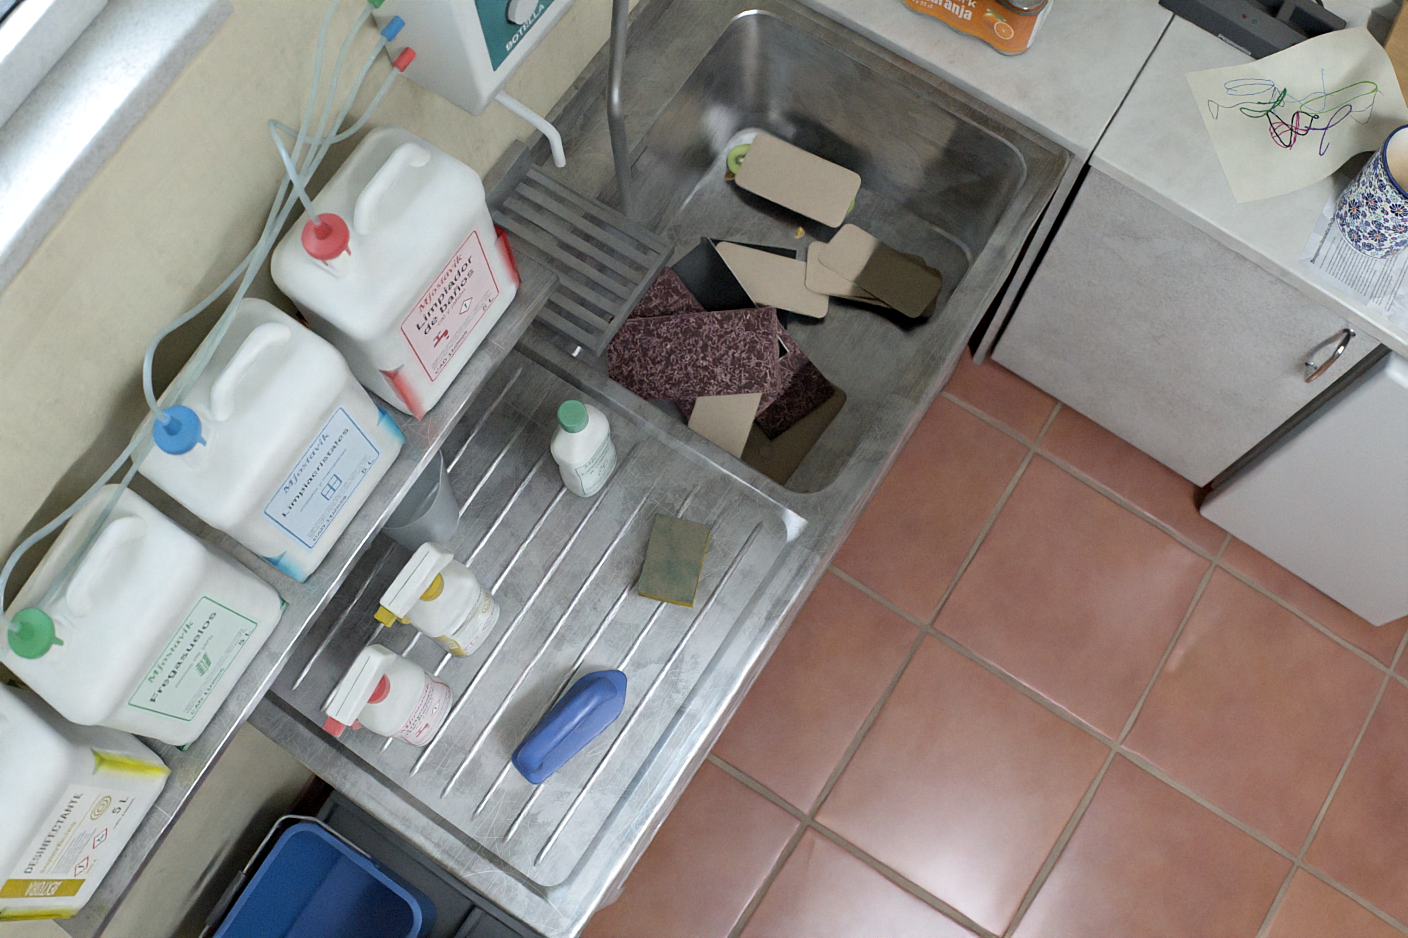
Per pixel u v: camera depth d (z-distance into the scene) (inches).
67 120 36.86
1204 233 67.42
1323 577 90.69
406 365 47.97
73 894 45.41
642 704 58.38
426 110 53.53
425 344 48.37
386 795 57.21
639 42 68.01
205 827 75.42
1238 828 89.87
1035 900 88.82
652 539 59.28
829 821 90.73
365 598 60.06
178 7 37.92
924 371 62.54
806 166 76.03
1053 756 91.69
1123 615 94.52
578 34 62.30
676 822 90.90
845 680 93.58
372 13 45.66
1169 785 90.93
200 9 37.87
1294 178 64.95
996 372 100.12
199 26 37.97
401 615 48.60
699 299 73.45
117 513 41.51
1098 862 89.46
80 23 37.37
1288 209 64.84
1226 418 82.46
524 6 44.13
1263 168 65.49
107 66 37.37
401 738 54.82
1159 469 97.68
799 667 93.91
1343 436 73.66
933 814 90.72
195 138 40.86
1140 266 73.90
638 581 60.10
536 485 61.50
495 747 58.02
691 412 72.82
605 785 57.47
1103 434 98.56
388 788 57.30
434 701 55.27
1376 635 93.60
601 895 55.82
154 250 42.20
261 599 47.83
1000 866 89.56
